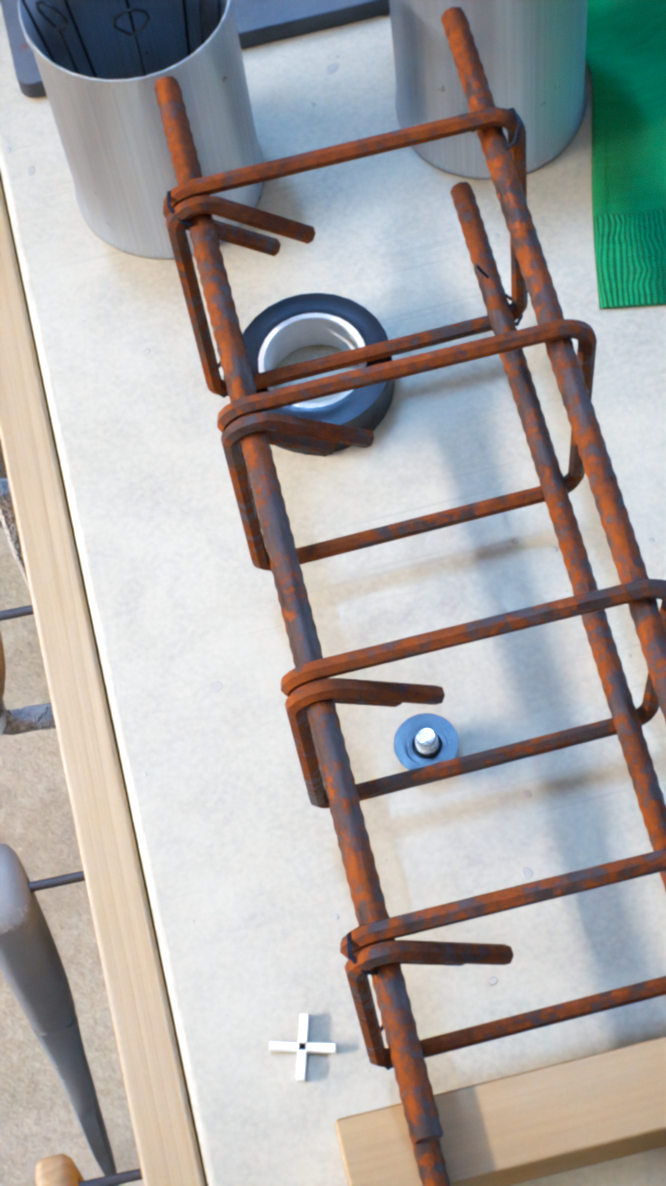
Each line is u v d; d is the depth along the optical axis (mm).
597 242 858
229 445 688
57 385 853
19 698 1569
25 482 839
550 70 827
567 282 854
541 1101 699
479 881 759
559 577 803
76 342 860
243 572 814
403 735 772
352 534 790
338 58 906
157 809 779
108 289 869
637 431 825
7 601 1601
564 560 770
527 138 856
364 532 790
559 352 688
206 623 807
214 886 766
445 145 864
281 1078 737
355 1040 740
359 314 833
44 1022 918
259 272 867
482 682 789
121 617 811
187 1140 733
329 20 907
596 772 772
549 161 875
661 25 880
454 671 791
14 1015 1476
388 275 861
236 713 791
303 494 825
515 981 744
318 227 873
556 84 838
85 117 800
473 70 734
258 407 684
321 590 809
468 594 803
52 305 868
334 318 833
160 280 869
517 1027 712
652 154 869
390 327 852
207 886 766
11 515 1226
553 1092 700
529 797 770
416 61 830
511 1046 735
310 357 849
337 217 874
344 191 879
